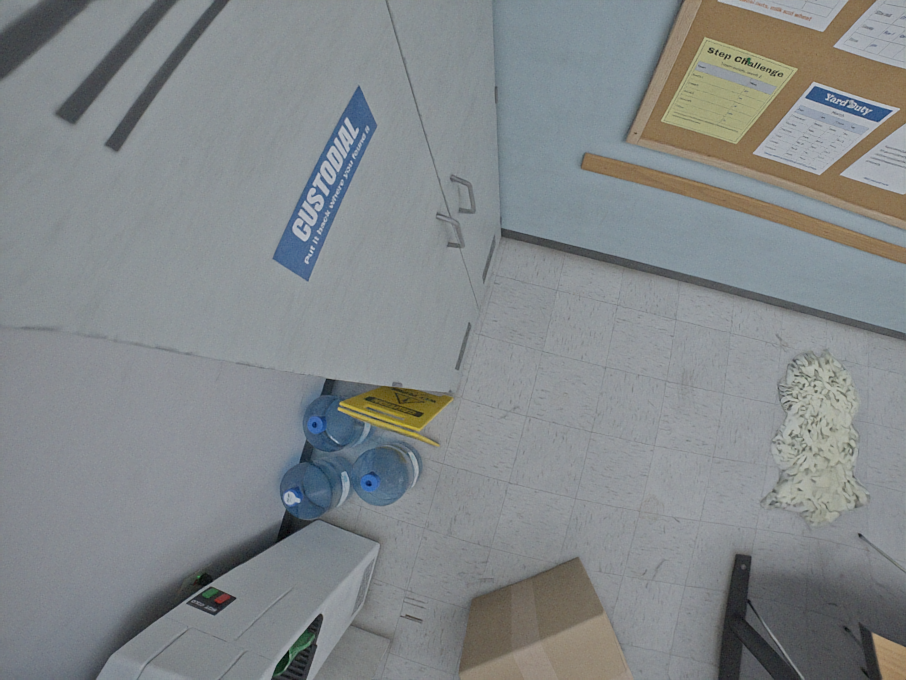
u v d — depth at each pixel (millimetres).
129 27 155
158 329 214
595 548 1527
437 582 1485
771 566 1457
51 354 555
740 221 1289
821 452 1573
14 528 572
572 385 1768
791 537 1494
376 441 1691
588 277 1935
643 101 908
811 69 667
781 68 693
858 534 1482
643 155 1131
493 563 1514
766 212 1165
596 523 1564
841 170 881
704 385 1751
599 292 1909
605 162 1192
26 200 136
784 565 1455
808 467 1557
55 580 647
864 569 1438
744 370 1768
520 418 1723
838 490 1510
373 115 434
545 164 1321
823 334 1811
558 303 1894
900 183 839
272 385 1281
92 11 141
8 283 137
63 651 704
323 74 322
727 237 1414
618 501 1593
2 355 502
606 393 1753
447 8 547
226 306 276
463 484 1630
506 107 1101
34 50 129
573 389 1762
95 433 648
